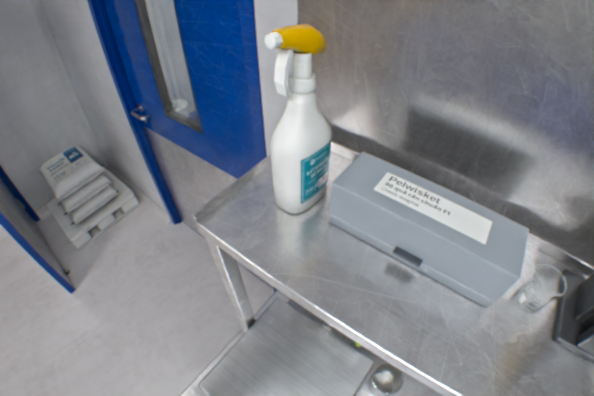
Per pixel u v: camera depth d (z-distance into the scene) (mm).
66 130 2155
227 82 945
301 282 386
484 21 312
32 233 1710
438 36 361
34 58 1693
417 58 398
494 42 320
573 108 298
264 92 793
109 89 1503
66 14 1320
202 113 1151
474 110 391
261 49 705
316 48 326
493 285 322
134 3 984
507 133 377
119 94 1442
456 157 453
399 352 320
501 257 311
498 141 393
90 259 1982
